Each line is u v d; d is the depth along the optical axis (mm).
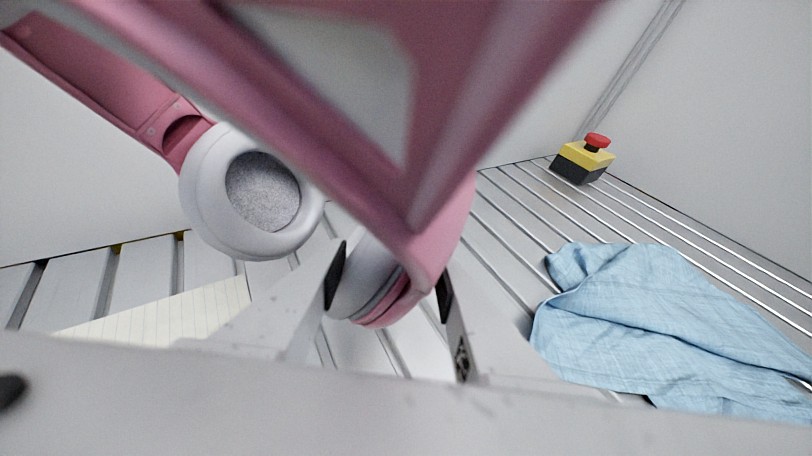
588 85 462
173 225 266
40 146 183
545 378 63
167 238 265
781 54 347
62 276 221
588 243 359
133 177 222
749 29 363
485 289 276
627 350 236
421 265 58
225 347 59
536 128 472
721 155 410
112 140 199
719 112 402
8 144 175
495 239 337
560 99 448
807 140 345
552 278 301
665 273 296
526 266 317
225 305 223
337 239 121
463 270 107
